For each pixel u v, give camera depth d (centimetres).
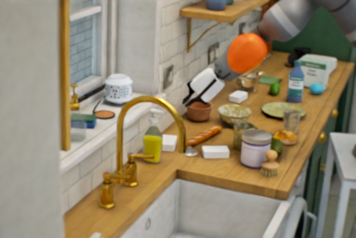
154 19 245.7
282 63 387.2
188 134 270.6
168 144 251.6
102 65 251.7
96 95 246.5
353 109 462.0
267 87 339.0
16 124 36.0
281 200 226.0
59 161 42.7
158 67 256.1
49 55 38.1
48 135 39.6
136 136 245.8
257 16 392.3
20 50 35.1
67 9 132.8
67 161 193.1
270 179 232.5
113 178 211.0
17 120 36.0
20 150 36.8
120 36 253.4
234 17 260.2
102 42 248.3
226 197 232.8
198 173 234.9
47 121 39.2
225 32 333.4
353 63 397.5
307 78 339.5
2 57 33.6
